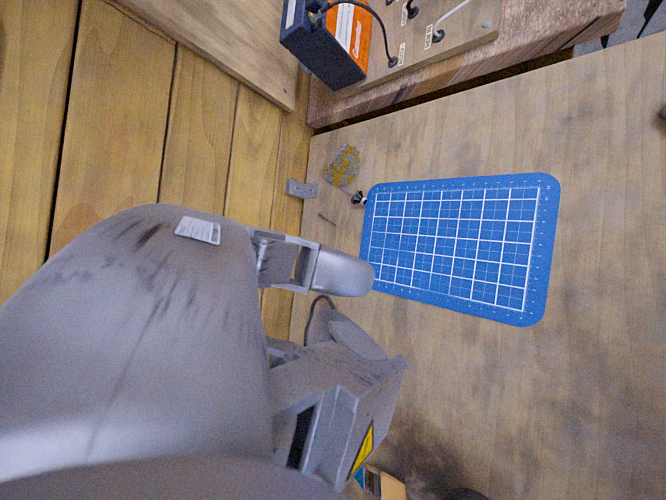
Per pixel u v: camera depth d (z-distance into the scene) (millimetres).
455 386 313
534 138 283
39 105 250
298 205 529
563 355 253
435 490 317
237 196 421
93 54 277
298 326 503
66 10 260
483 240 305
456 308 318
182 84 347
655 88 229
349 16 357
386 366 74
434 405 327
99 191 288
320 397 55
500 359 286
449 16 325
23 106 243
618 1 235
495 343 290
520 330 277
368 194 419
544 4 272
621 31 842
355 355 76
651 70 231
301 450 64
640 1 820
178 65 342
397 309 371
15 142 241
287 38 341
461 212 324
